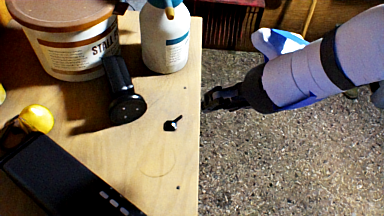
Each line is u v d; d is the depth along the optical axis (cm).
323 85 34.7
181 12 70.7
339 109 196.4
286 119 184.5
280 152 168.9
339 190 159.3
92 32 65.5
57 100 70.4
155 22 68.9
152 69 79.6
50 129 62.9
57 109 68.9
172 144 67.6
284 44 42.7
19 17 59.7
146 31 70.9
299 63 36.3
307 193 155.5
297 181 159.0
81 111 69.5
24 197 56.0
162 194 60.1
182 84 79.3
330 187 159.6
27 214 54.2
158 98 75.2
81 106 70.4
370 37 27.6
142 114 69.4
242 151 165.6
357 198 158.0
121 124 68.9
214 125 173.8
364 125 190.9
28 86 71.7
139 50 85.0
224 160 160.4
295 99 38.5
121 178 61.0
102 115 69.7
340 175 165.1
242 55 215.5
